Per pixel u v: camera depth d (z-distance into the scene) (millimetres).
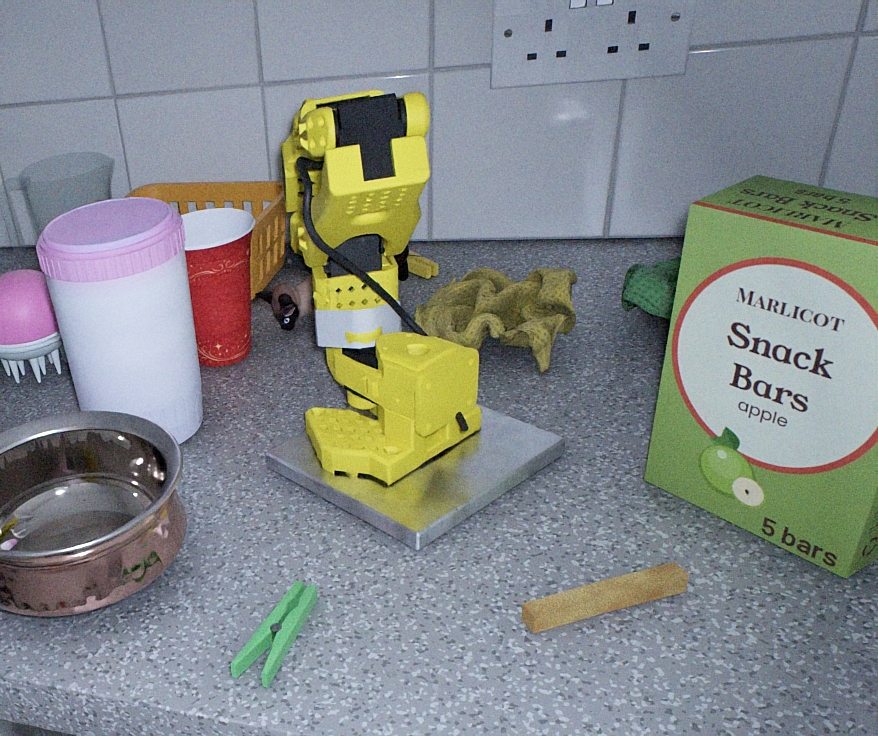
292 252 713
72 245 607
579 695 458
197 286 739
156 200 650
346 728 466
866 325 428
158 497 537
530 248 869
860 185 761
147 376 652
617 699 452
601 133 808
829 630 464
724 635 472
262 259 867
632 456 599
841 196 455
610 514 559
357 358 611
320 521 600
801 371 463
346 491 598
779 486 499
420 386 556
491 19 788
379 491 592
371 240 596
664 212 826
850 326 434
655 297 679
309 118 505
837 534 481
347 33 836
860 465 456
